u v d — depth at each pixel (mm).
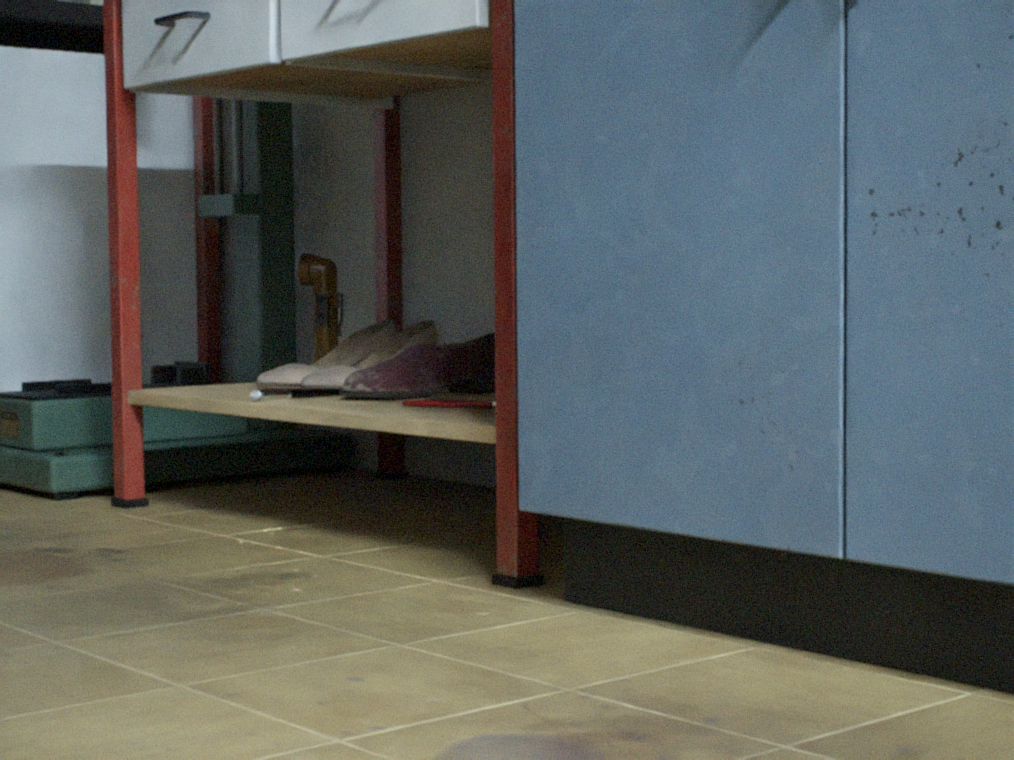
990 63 1375
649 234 1672
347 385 2398
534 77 1788
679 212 1640
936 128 1416
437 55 2302
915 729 1346
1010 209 1367
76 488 2753
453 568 2090
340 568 2098
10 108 3181
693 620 1731
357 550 2231
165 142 3391
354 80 2596
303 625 1763
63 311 3266
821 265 1514
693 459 1641
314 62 2305
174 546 2279
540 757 1274
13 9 3108
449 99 2905
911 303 1443
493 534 2355
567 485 1779
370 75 2531
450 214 2917
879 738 1321
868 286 1476
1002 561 1388
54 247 3248
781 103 1539
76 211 3274
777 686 1488
